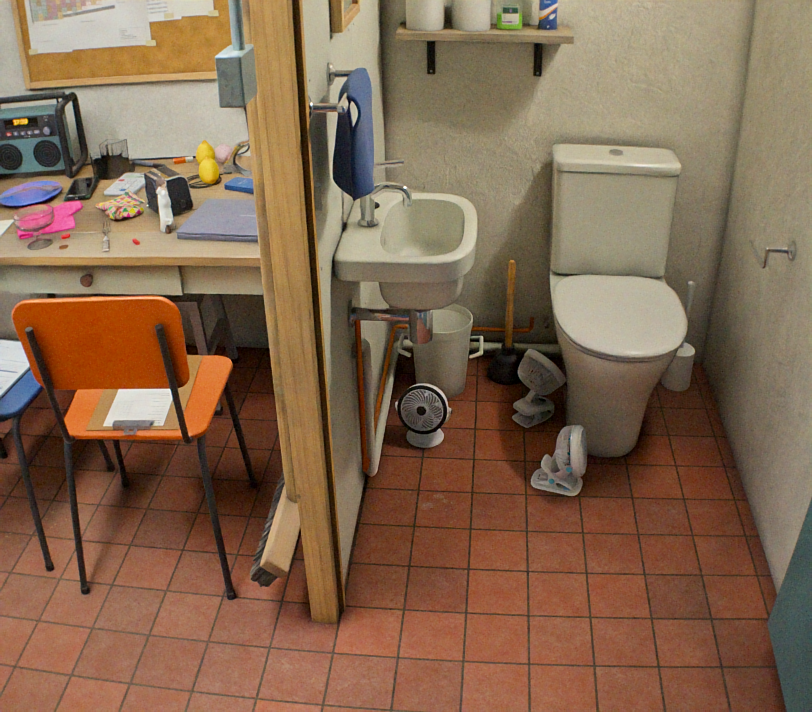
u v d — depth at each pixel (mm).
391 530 2360
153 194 2306
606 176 2507
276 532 2036
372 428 2378
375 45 2411
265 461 2627
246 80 1236
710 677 1887
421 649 2007
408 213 2135
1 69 2700
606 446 2567
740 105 2523
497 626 2059
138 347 1812
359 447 2389
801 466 1986
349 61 1964
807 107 1965
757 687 1850
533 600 2125
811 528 1703
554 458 2490
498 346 3038
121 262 2136
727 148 2602
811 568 1679
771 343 2253
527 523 2365
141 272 2193
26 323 1776
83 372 1856
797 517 1990
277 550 1998
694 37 2432
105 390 2144
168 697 1891
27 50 2643
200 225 2212
